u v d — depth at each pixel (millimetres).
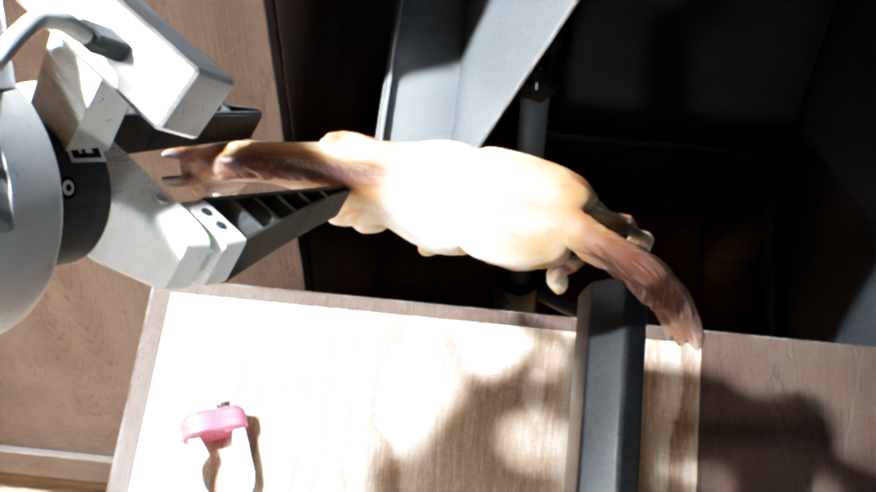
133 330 1372
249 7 955
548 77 1284
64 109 563
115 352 1415
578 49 1749
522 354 1015
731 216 1938
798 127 1792
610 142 1876
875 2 1438
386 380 1007
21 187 517
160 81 536
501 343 1019
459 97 1084
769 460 982
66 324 1376
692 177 1920
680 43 1721
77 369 1455
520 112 1381
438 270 1901
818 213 1619
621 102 1825
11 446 1639
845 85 1542
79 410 1538
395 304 1034
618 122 1860
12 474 1775
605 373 750
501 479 974
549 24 906
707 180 1922
